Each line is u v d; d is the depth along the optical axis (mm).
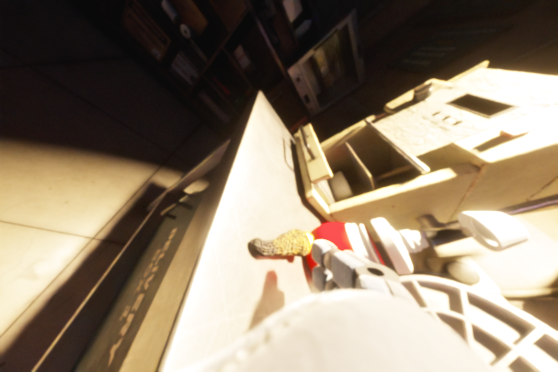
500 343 151
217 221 88
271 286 103
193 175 477
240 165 134
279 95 1104
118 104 784
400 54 1053
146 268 315
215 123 1339
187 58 1051
